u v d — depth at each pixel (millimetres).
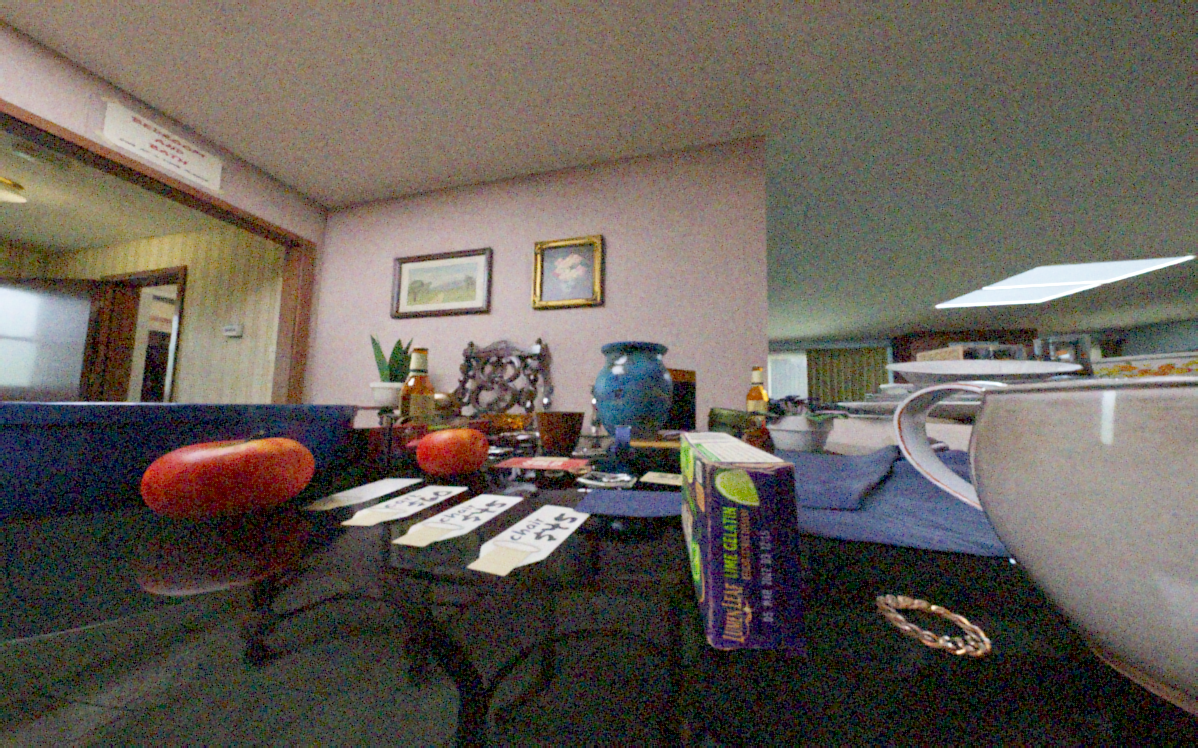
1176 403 59
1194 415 57
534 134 1275
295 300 1620
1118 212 1737
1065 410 72
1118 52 962
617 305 1347
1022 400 81
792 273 2569
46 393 2063
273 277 1823
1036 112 1159
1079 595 74
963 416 503
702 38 937
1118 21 886
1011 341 4243
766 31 918
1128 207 1693
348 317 1675
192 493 154
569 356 1379
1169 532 59
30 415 164
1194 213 1739
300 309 1630
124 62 1019
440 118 1208
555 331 1403
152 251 2093
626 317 1335
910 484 254
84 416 171
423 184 1572
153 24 916
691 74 1038
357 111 1182
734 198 1270
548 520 170
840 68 1016
